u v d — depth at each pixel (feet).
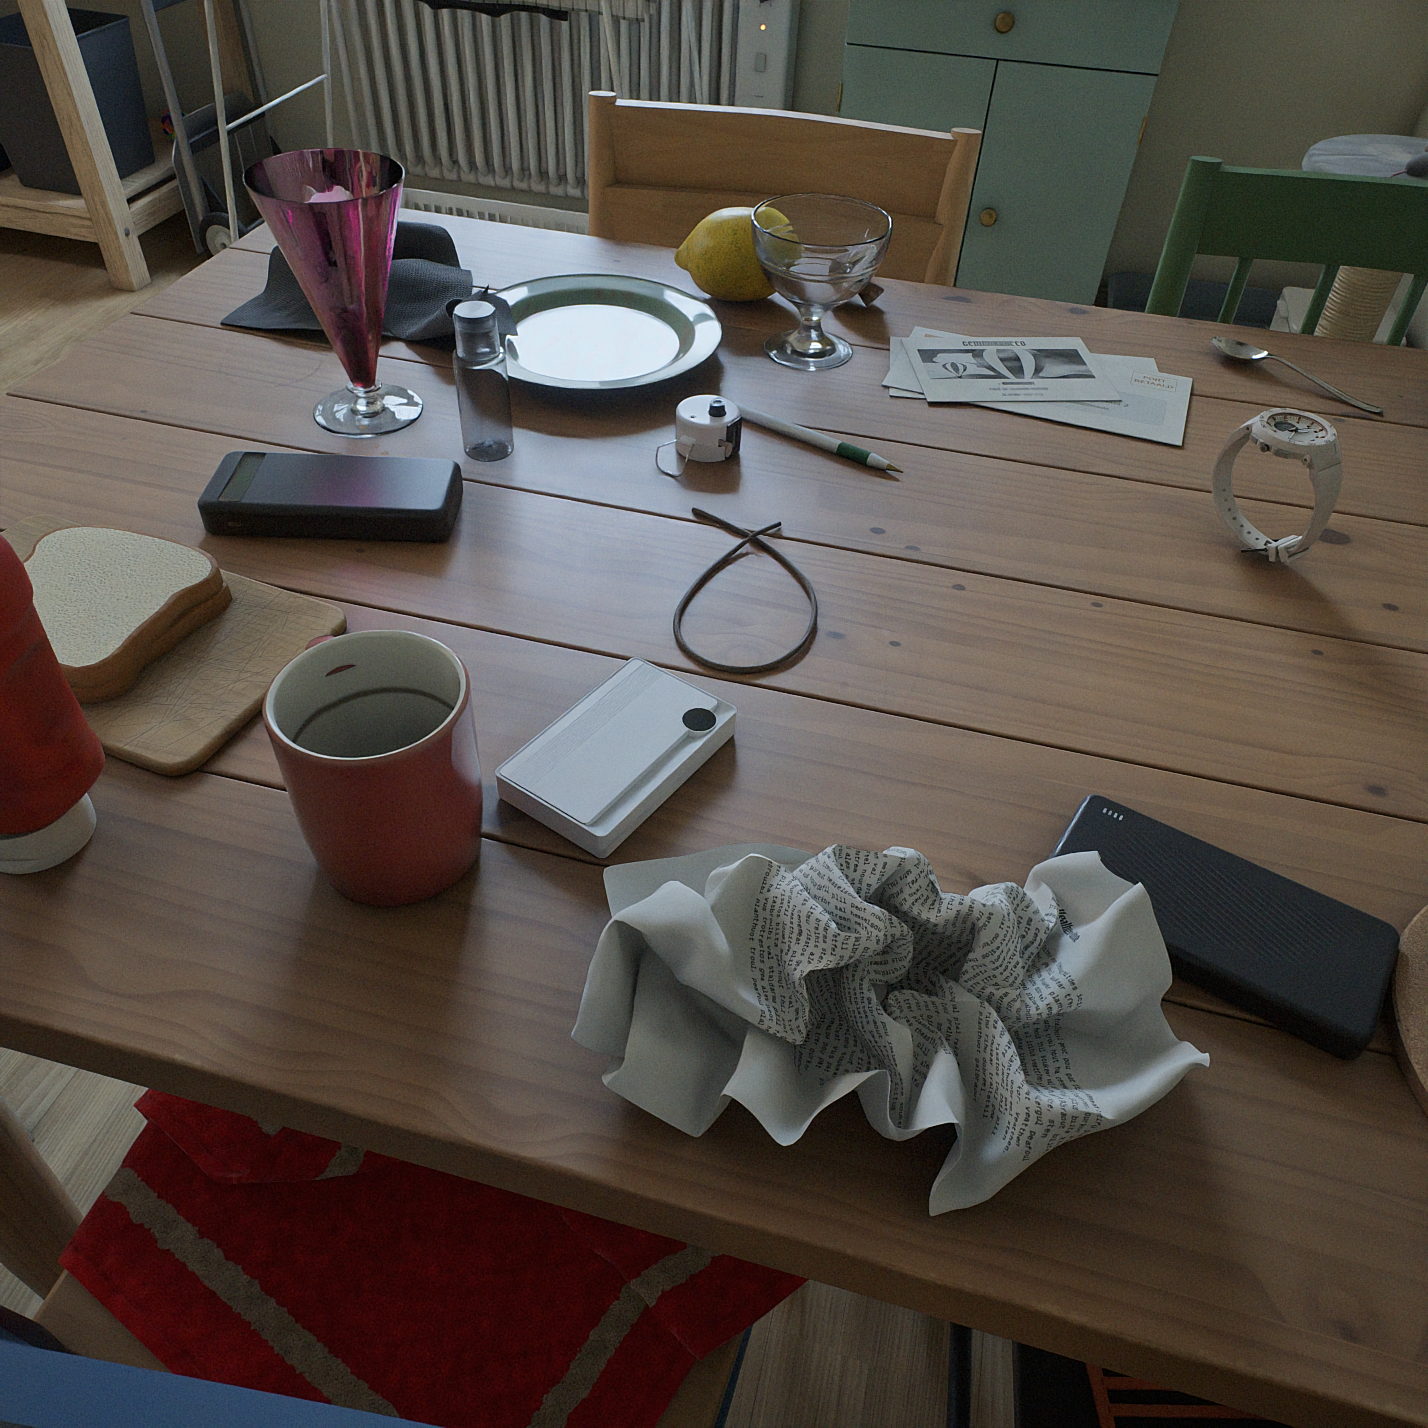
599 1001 1.398
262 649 2.029
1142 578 2.320
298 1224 2.251
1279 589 2.308
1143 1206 1.385
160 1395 0.955
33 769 1.537
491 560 2.290
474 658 2.071
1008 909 1.467
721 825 1.801
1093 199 7.446
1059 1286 1.315
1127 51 6.881
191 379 2.778
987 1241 1.348
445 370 2.861
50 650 1.528
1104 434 2.740
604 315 3.054
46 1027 1.512
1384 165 5.545
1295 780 1.917
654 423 2.708
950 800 1.857
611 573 2.272
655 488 2.503
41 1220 2.911
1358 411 2.860
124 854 1.720
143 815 1.776
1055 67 7.027
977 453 2.660
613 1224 2.225
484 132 9.371
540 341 2.930
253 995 1.552
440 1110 1.441
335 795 1.477
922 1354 3.532
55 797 1.578
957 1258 1.333
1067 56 6.975
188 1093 1.531
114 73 8.526
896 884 1.473
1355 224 3.313
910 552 2.360
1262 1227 1.373
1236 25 7.625
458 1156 1.439
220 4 9.026
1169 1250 1.349
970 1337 3.012
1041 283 7.868
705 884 1.657
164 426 2.616
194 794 1.811
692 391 2.828
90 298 8.632
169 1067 1.490
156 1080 1.530
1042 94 7.137
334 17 8.685
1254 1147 1.445
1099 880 1.583
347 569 2.251
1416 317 6.940
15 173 8.871
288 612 2.106
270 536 2.322
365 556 2.284
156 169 9.065
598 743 1.844
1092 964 1.458
